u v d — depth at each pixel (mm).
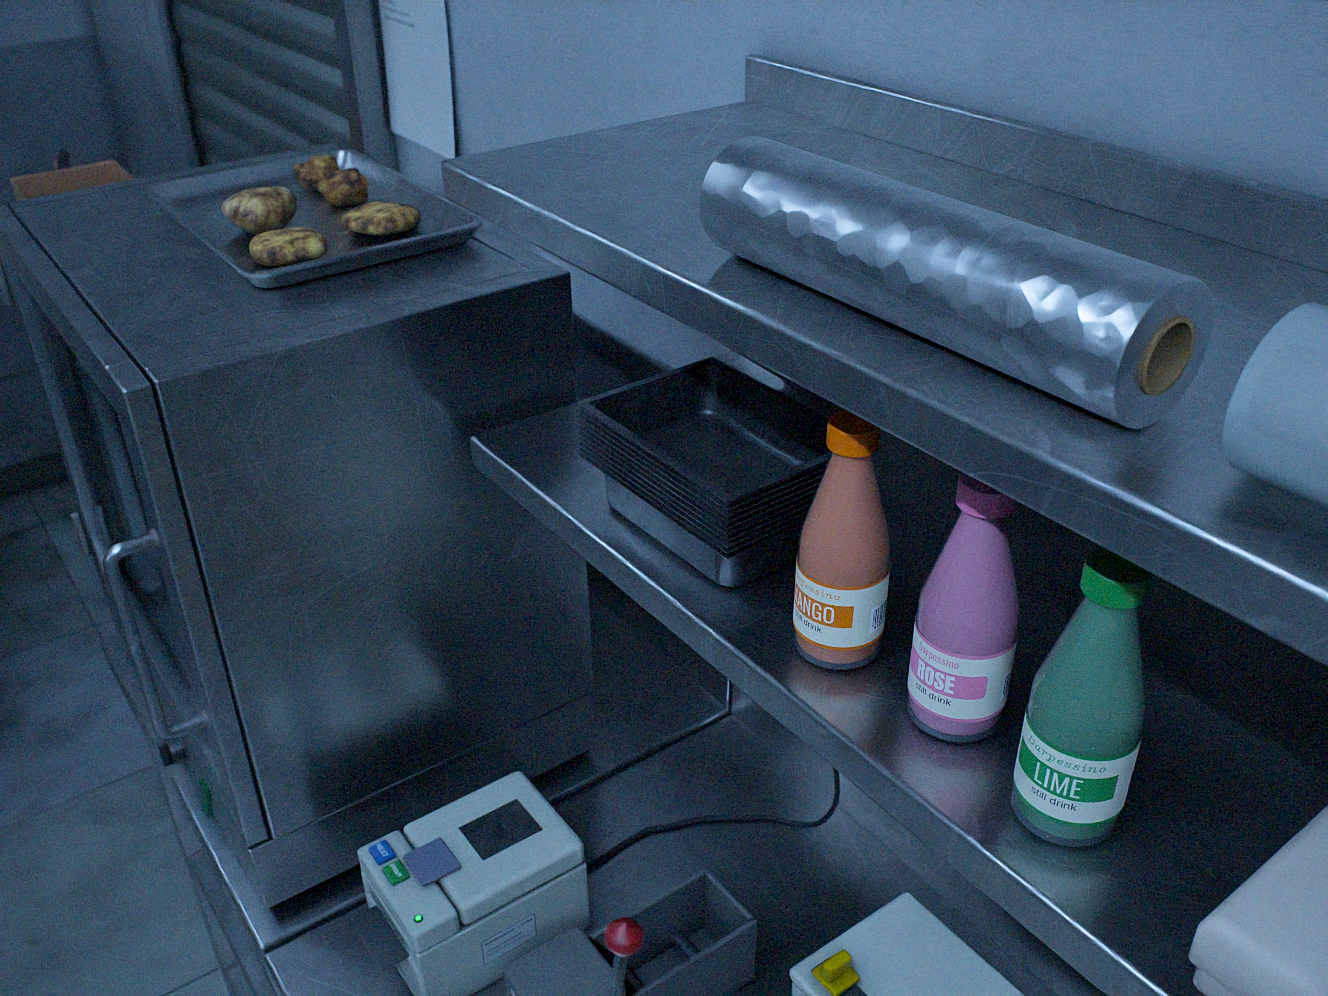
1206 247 762
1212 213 768
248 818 1150
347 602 1110
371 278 1093
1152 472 524
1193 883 644
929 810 695
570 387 1158
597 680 1531
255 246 1112
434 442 1092
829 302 693
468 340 1067
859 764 738
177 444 949
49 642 2987
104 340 988
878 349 636
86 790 2551
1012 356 570
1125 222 804
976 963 1030
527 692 1299
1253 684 781
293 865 1206
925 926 1064
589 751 1421
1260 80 734
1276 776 710
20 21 3101
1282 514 493
